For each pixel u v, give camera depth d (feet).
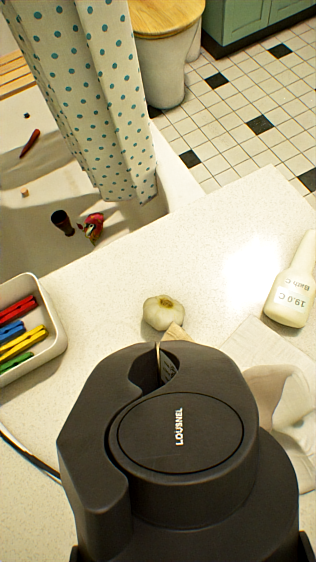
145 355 0.517
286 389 0.939
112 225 4.084
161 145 2.754
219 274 1.309
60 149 4.776
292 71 5.526
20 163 4.758
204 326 1.228
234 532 0.242
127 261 1.389
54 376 1.221
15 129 5.080
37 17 1.582
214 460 0.260
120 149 2.436
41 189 4.495
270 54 5.772
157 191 2.887
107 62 1.775
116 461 0.270
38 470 1.095
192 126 5.282
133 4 4.276
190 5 4.100
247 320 1.211
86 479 0.250
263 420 0.947
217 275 1.309
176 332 0.684
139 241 1.423
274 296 1.167
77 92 1.960
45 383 1.215
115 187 2.781
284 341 1.160
